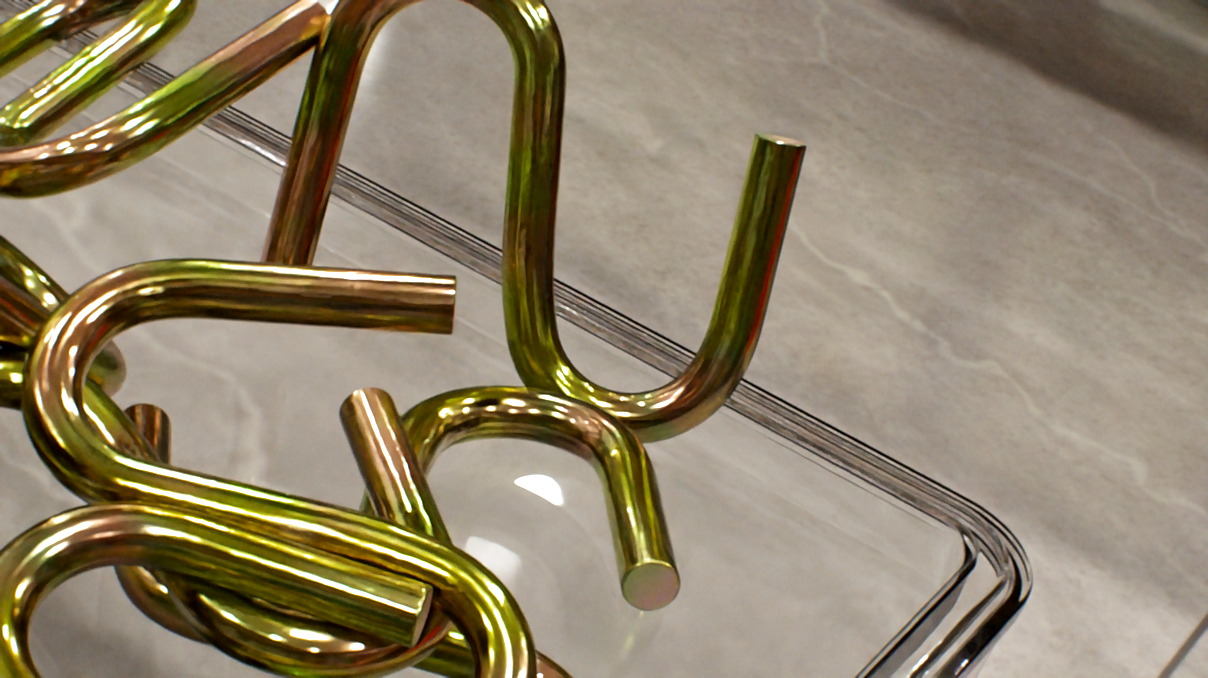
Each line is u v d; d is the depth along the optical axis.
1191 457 0.979
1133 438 0.981
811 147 1.112
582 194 1.035
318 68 0.562
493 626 0.454
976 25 1.254
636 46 1.152
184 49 1.058
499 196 1.019
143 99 0.543
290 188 0.566
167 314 0.484
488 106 1.076
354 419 0.511
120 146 0.537
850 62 1.188
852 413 0.950
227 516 0.460
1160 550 0.923
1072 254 1.088
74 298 0.479
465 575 0.458
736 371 0.566
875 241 1.058
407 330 0.489
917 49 1.216
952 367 0.992
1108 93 1.226
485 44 1.121
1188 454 0.980
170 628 0.474
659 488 0.531
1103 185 1.147
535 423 0.551
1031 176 1.137
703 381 0.566
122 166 0.539
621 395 0.571
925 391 0.974
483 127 1.061
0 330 0.496
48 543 0.446
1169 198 1.151
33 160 0.537
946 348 1.003
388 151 1.028
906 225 1.075
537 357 0.568
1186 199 1.155
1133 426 0.988
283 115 1.033
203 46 1.064
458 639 0.494
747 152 1.095
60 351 0.472
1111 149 1.178
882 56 1.201
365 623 0.449
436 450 0.536
